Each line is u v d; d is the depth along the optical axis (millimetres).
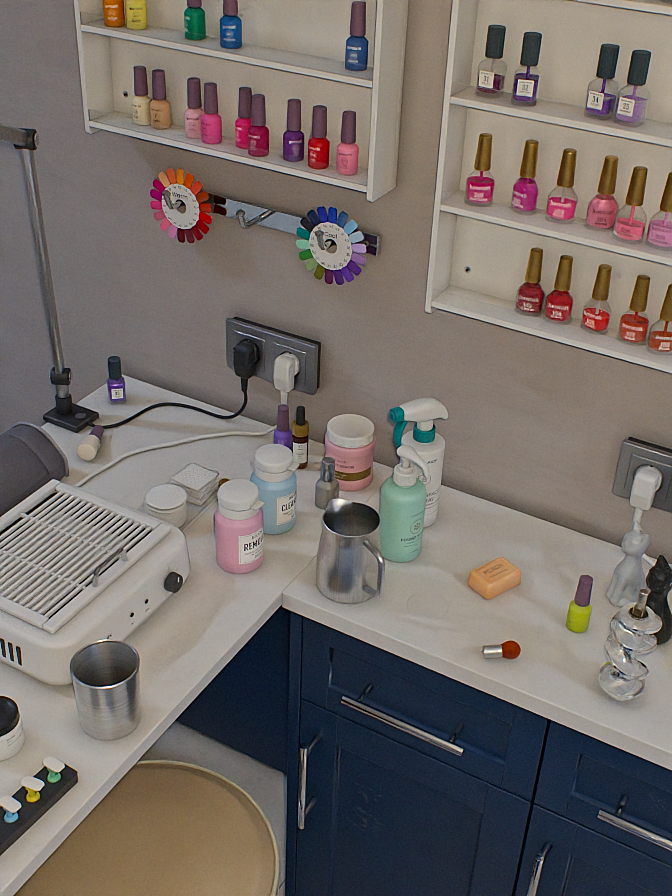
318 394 1696
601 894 1428
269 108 1484
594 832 1372
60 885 1387
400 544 1469
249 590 1431
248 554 1441
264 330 1661
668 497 1449
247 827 1473
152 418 1761
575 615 1372
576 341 1356
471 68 1317
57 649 1242
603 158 1292
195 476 1580
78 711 1219
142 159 1650
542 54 1270
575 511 1562
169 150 1617
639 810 1324
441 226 1385
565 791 1362
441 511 1585
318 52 1409
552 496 1569
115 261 1776
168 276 1734
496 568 1451
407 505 1434
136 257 1749
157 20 1507
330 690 1495
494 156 1358
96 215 1749
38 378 2010
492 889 1524
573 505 1558
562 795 1368
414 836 1566
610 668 1298
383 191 1427
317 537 1526
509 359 1498
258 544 1445
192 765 1570
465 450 1607
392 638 1369
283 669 1977
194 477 1578
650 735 1253
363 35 1342
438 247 1398
